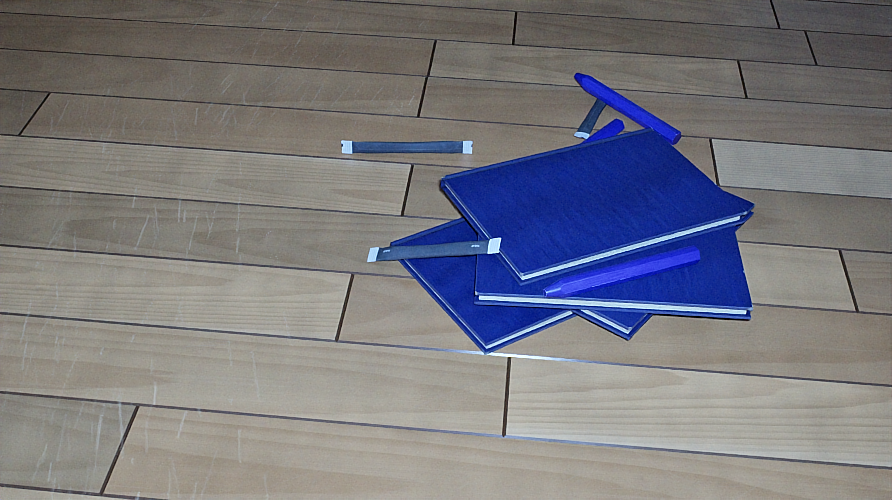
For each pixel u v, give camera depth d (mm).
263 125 1003
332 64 1093
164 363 764
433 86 1065
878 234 898
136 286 826
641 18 1187
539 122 1019
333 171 949
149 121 1004
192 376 755
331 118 1015
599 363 776
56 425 717
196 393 742
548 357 778
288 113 1020
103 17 1161
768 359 781
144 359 766
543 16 1185
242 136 988
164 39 1126
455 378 760
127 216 893
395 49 1120
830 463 708
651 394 752
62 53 1099
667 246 826
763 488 690
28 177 932
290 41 1128
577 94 1059
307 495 678
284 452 704
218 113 1018
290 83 1063
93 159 955
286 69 1083
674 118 1030
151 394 741
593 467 701
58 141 976
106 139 980
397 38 1139
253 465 695
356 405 738
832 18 1200
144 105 1026
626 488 688
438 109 1032
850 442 722
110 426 717
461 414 734
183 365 763
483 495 681
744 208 884
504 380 759
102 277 833
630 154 902
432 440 715
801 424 733
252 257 856
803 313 820
